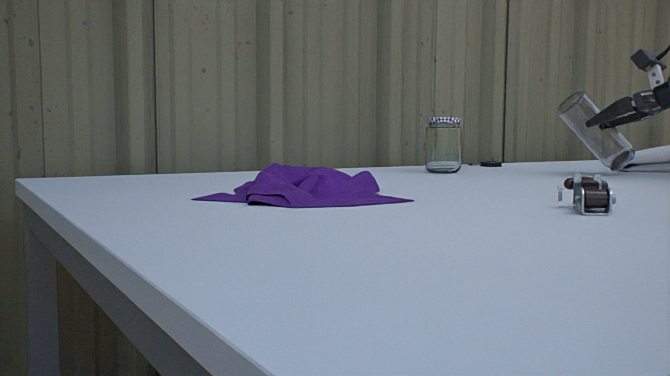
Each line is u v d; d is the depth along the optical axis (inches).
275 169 49.83
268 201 43.32
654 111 62.43
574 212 41.44
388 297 22.58
